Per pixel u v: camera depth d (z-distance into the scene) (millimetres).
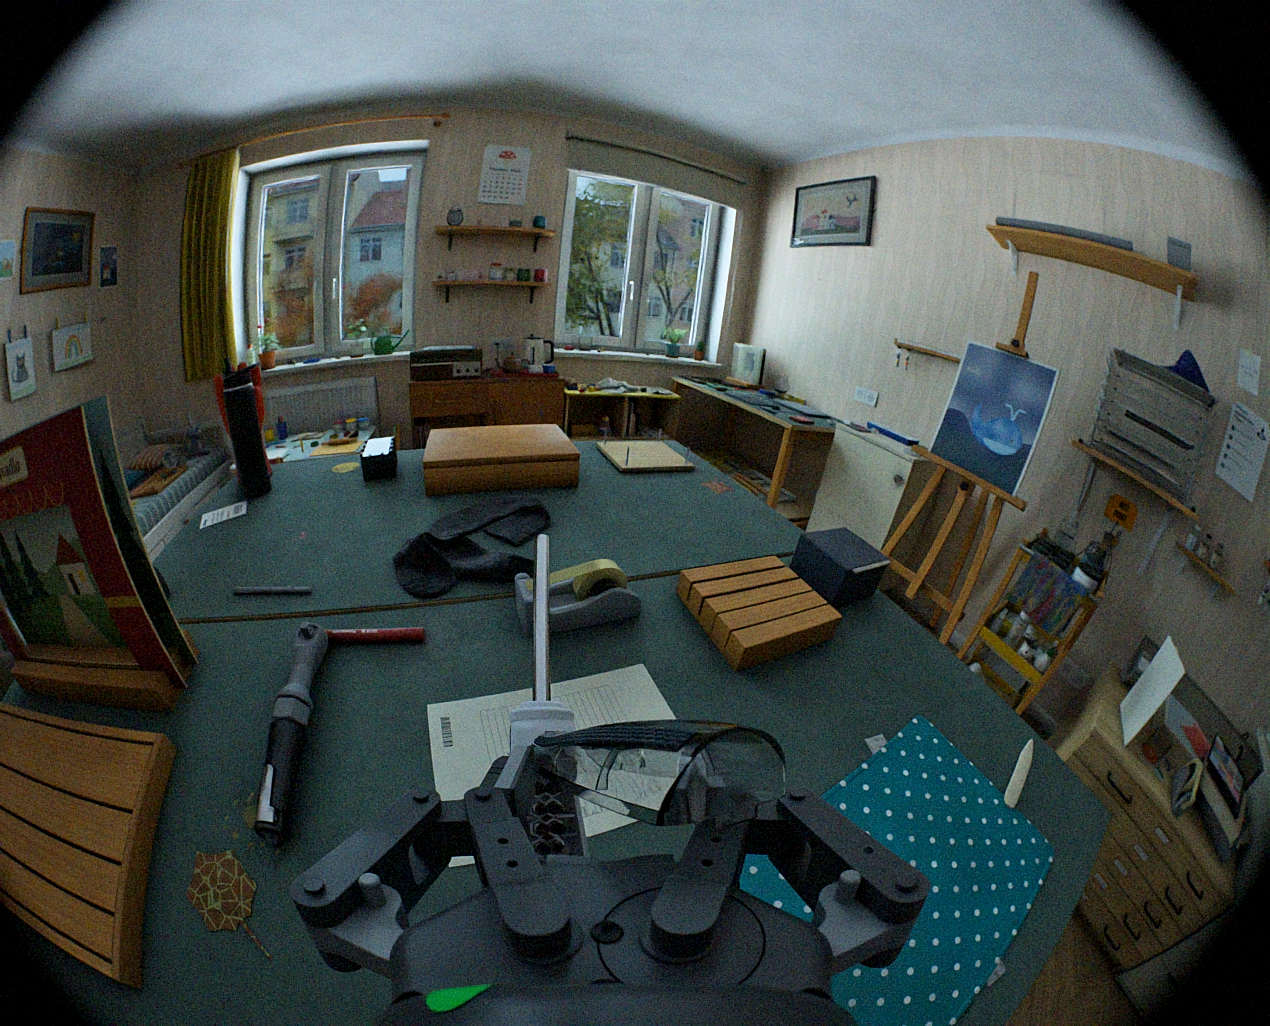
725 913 56
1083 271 686
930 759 319
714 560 656
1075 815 194
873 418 1982
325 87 944
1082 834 168
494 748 329
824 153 1726
